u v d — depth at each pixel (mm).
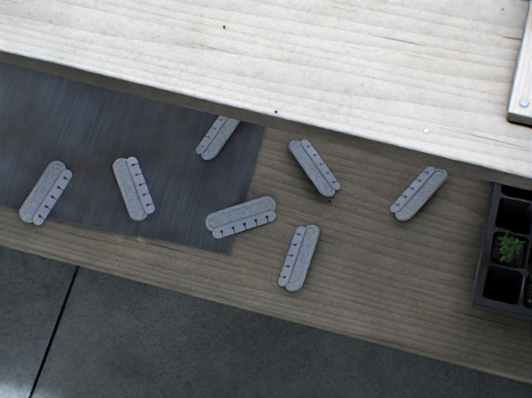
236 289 1618
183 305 1819
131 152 1707
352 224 1660
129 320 1809
